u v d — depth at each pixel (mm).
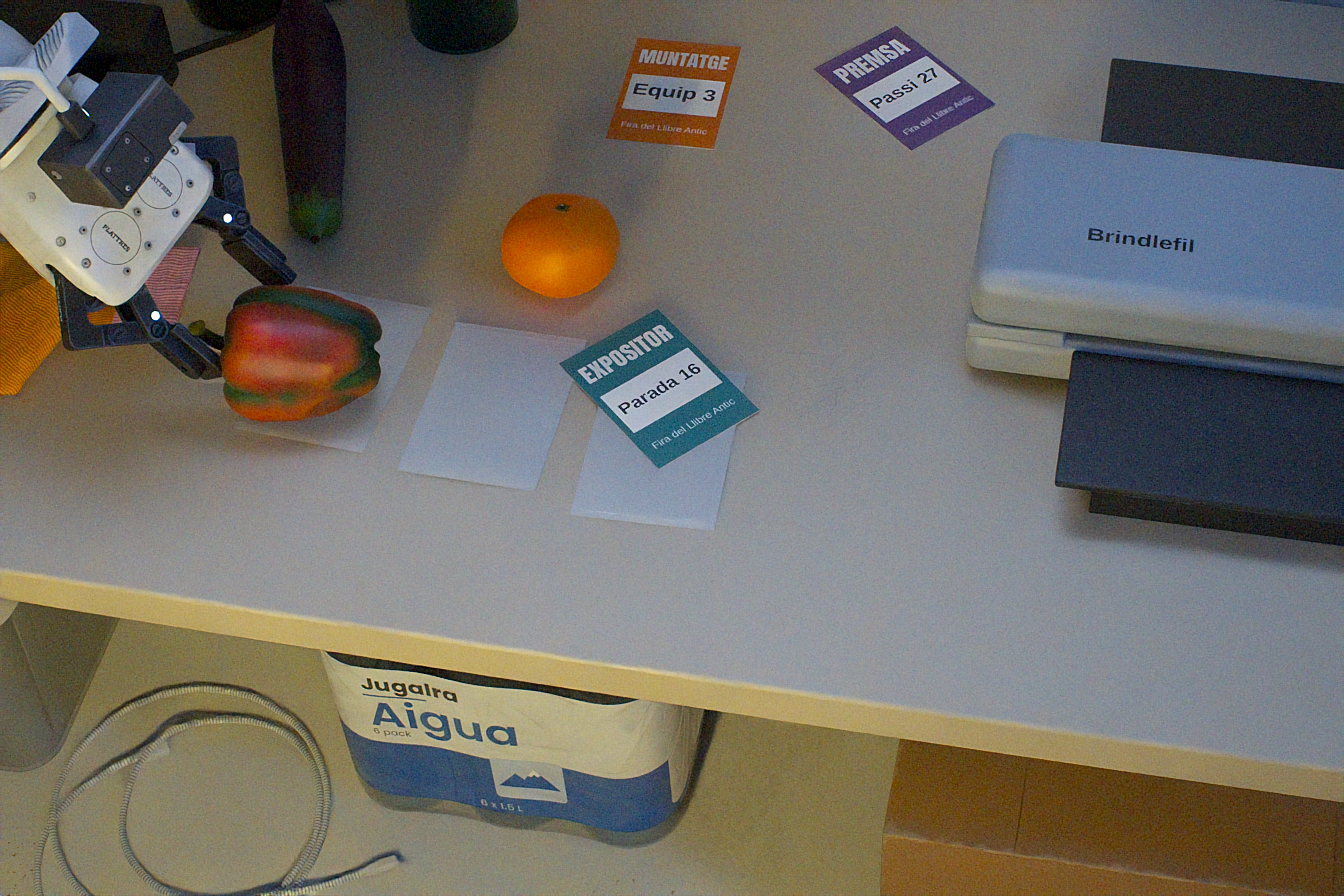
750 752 1823
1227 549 1212
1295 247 1243
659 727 1656
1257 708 1146
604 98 1475
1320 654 1165
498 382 1319
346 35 1531
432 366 1329
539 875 1759
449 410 1306
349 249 1397
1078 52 1482
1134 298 1229
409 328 1350
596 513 1252
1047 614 1191
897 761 1572
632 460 1275
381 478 1276
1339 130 1372
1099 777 1555
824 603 1204
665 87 1478
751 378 1310
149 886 1769
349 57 1516
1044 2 1516
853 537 1232
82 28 1173
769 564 1223
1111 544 1219
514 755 1693
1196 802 1537
